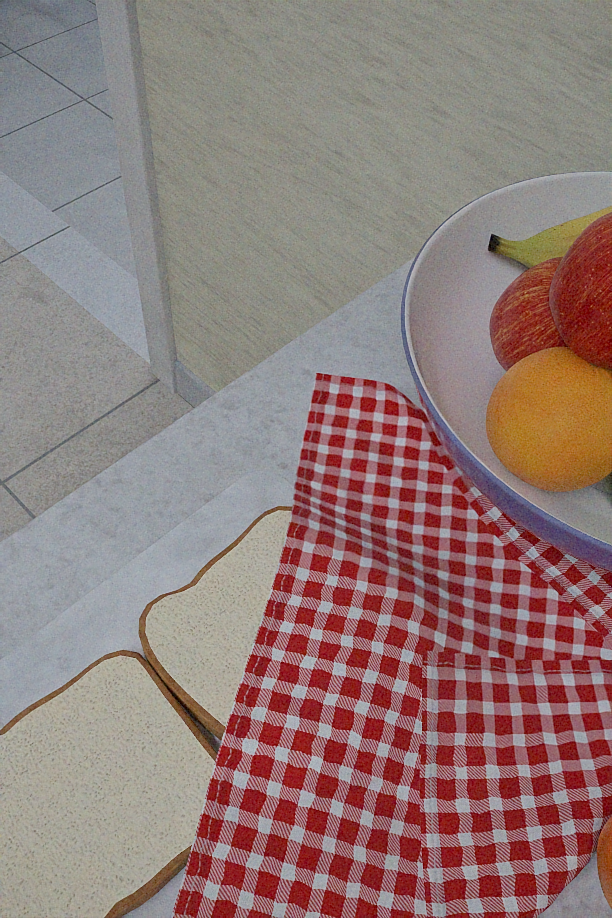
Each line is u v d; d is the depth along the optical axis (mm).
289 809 374
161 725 390
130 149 1135
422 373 463
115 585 446
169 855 357
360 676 406
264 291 1115
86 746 383
